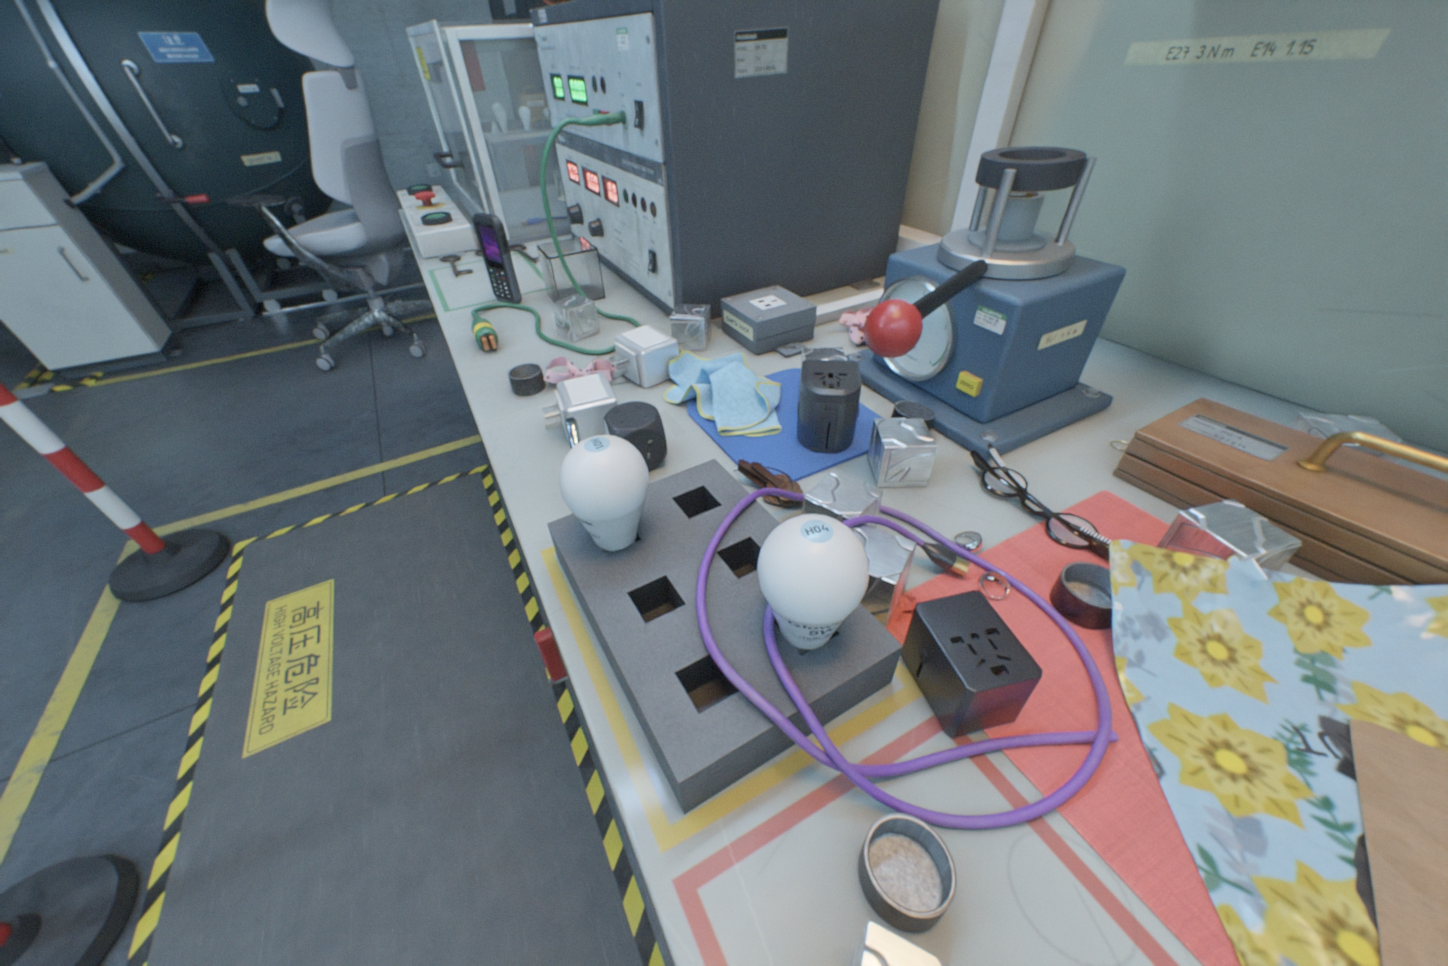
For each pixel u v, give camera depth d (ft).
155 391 8.090
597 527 1.200
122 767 3.818
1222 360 1.928
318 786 3.605
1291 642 1.134
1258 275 1.786
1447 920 0.808
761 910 0.850
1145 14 1.835
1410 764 0.965
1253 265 1.789
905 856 0.886
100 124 7.680
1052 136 2.169
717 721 0.953
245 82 8.316
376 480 6.156
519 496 1.653
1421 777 0.950
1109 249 2.117
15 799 3.712
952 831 0.919
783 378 2.095
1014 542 1.399
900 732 1.049
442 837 3.329
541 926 2.974
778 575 0.921
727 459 1.740
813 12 2.039
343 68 6.844
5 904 3.149
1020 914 0.834
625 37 2.077
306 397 7.744
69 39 7.182
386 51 12.498
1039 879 0.866
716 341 2.400
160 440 7.038
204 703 4.129
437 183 14.192
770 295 2.387
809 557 0.898
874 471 1.628
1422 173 1.476
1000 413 1.735
